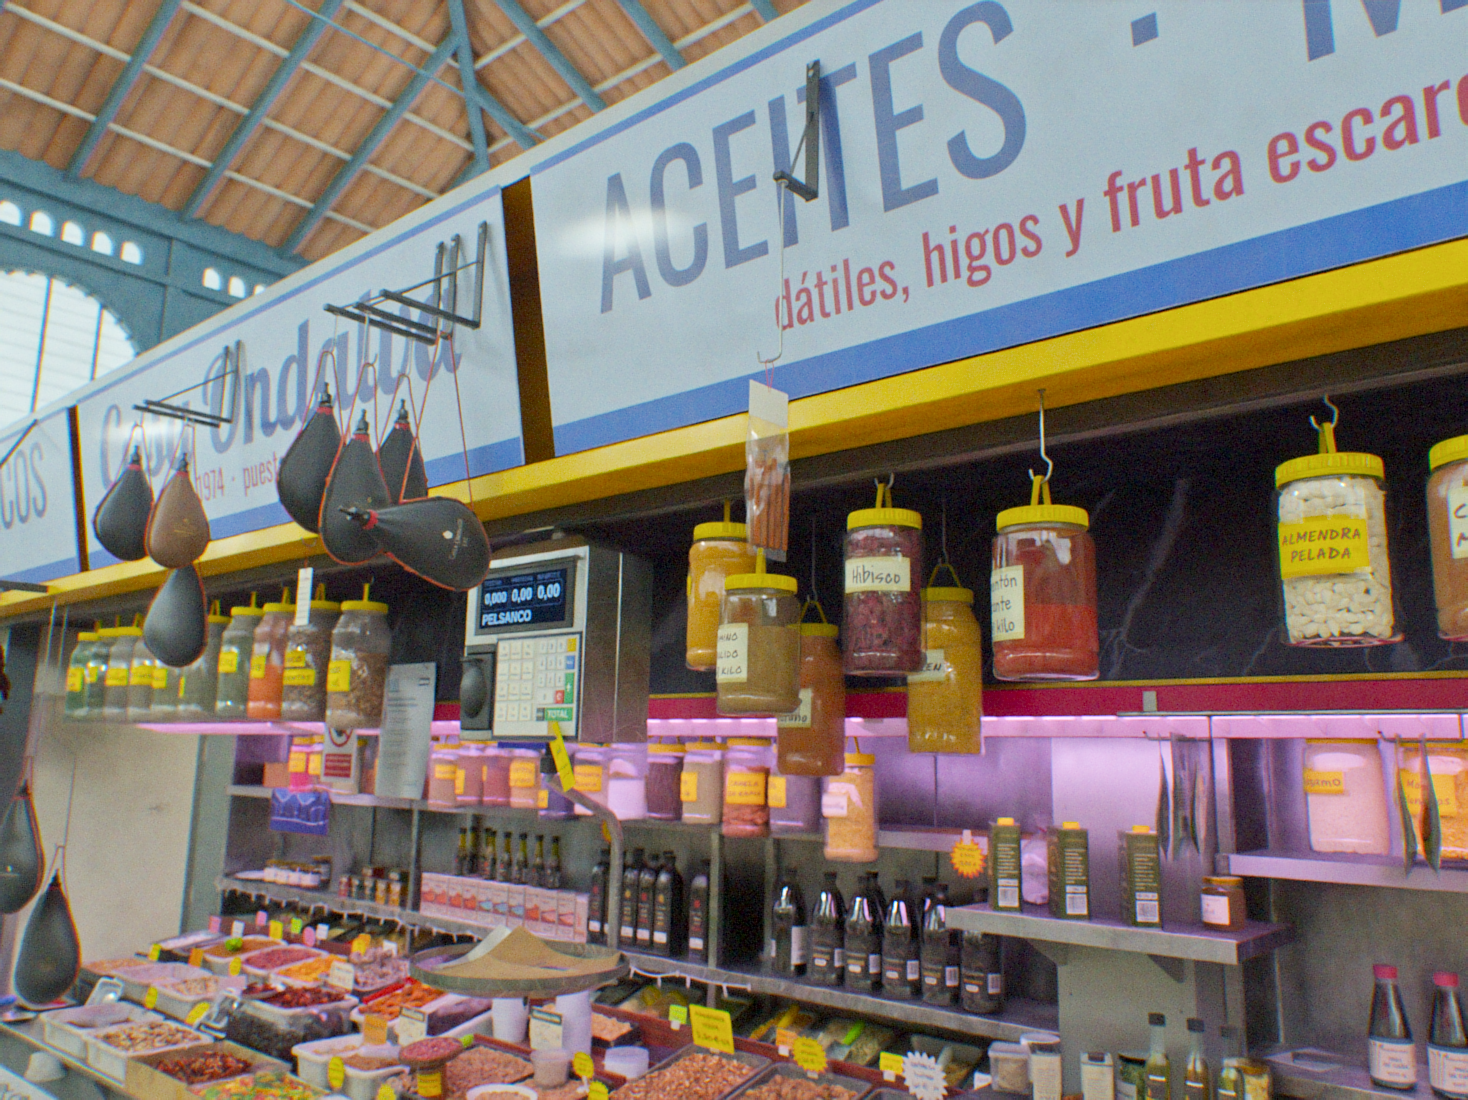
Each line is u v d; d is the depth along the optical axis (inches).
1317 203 51.46
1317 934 101.26
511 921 157.34
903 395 66.11
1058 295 59.69
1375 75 49.79
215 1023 156.32
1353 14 50.28
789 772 92.52
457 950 96.48
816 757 91.86
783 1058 121.75
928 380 65.10
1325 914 101.07
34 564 161.03
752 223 73.12
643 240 79.62
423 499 83.13
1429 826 65.11
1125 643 83.11
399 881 185.71
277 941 190.60
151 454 134.18
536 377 103.64
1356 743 81.65
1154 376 60.63
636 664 93.01
